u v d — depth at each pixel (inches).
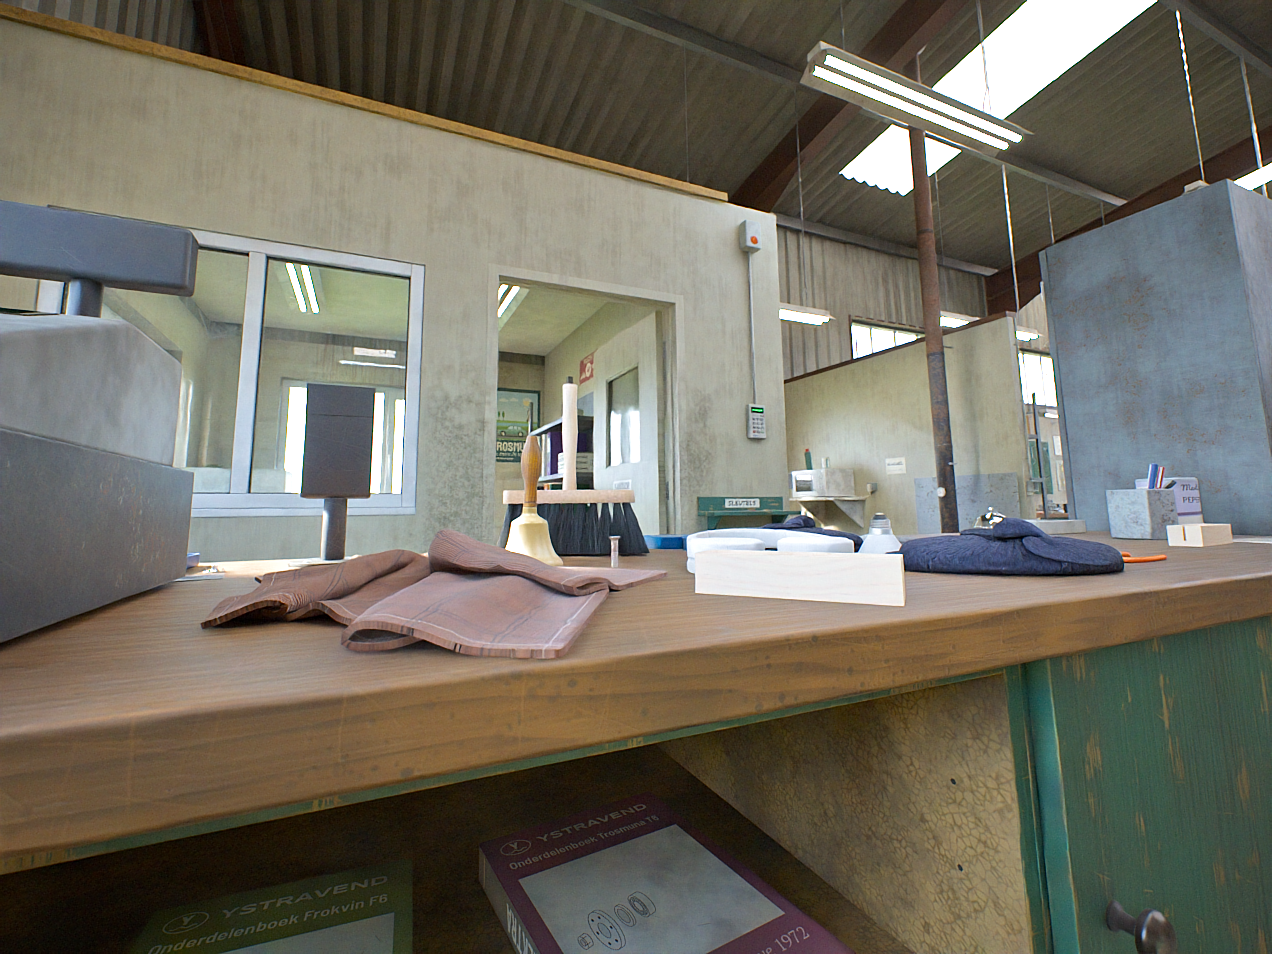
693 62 192.97
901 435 196.03
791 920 18.66
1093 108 226.24
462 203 93.53
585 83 198.00
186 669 9.70
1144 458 55.11
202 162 78.85
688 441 105.80
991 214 290.11
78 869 23.85
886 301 302.06
